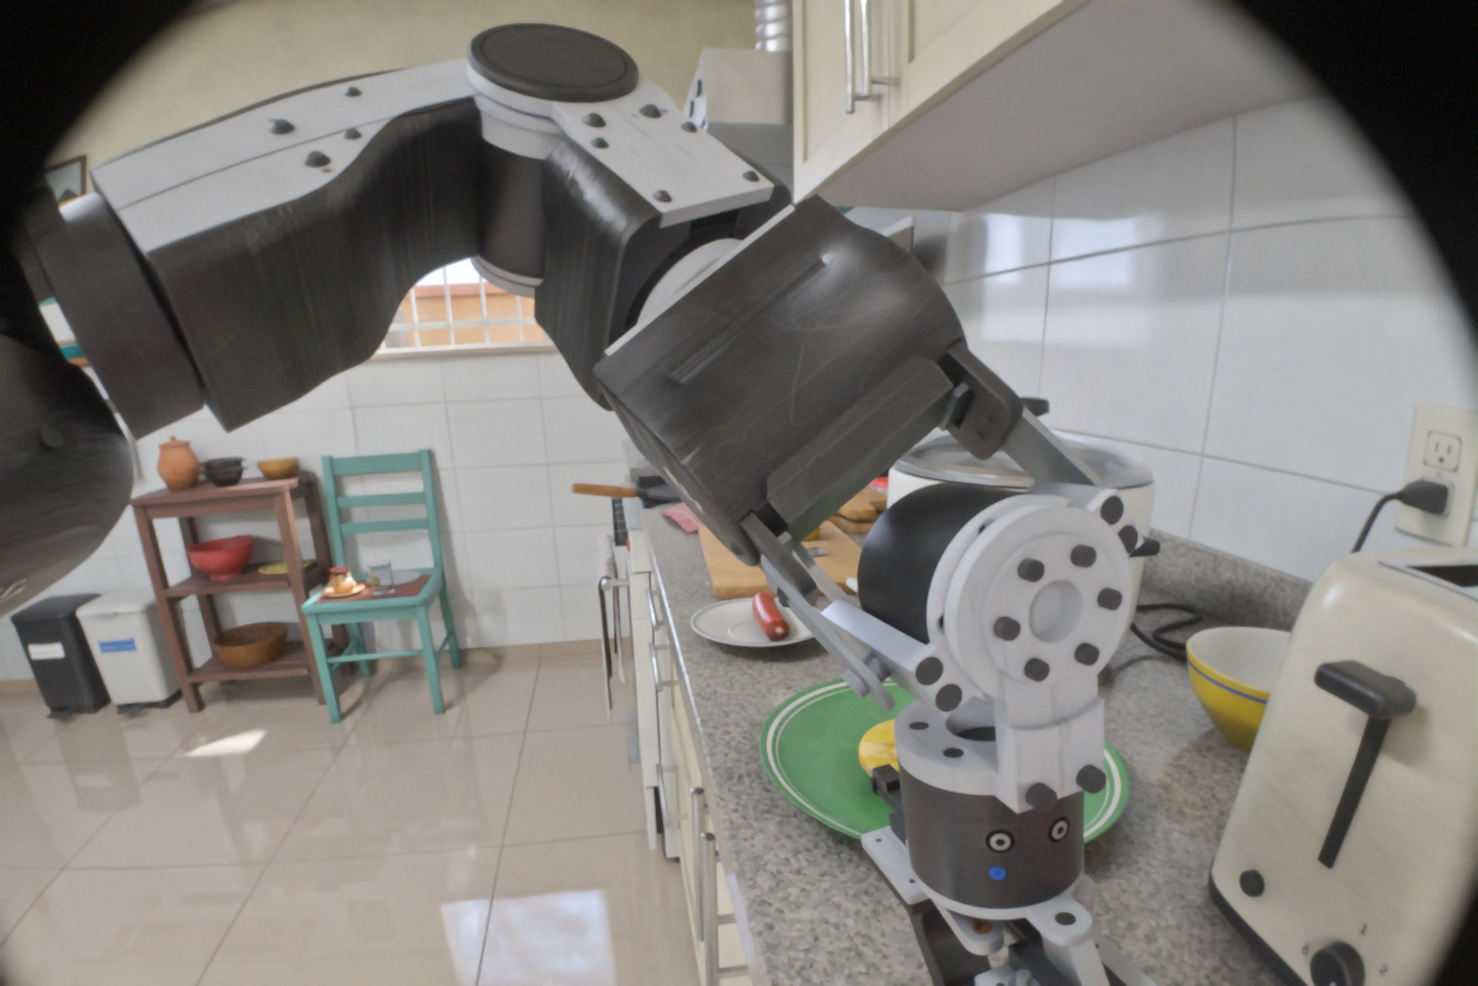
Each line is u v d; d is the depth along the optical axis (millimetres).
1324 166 547
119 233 148
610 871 1685
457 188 227
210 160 166
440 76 209
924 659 173
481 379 2558
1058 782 182
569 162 194
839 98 953
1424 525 509
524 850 1764
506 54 206
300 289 181
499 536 2765
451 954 1433
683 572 949
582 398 2637
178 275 151
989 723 226
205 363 173
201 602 2606
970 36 586
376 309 211
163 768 2117
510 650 2922
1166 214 769
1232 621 722
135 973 1322
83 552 178
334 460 2521
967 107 704
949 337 192
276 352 188
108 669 2411
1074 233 944
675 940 1473
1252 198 644
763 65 1149
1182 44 492
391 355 2454
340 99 192
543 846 1778
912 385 194
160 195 156
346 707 2537
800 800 418
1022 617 166
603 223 188
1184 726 519
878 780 309
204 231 154
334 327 201
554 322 239
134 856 1693
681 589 877
